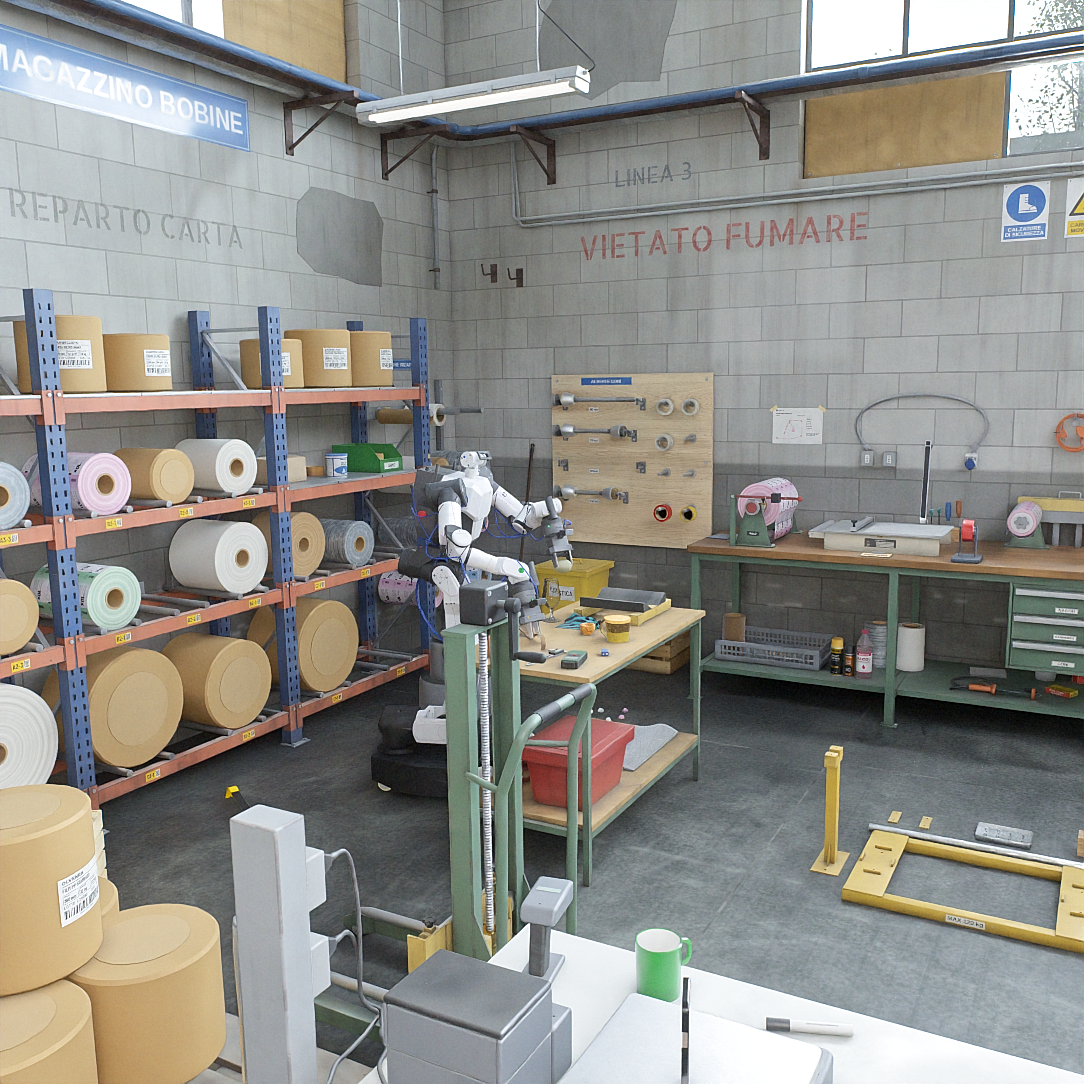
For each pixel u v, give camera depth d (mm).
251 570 4924
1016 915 3445
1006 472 5587
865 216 5741
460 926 2712
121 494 4213
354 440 6201
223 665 4761
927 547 5228
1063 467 5451
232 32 5367
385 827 4194
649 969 1749
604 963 1879
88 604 4108
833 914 3468
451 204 7000
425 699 5518
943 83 5540
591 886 3683
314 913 3523
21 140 4290
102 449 4729
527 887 2904
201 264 5168
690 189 6194
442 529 4013
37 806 2409
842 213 5797
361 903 3586
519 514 4600
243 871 1476
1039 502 5456
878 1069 1582
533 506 4343
